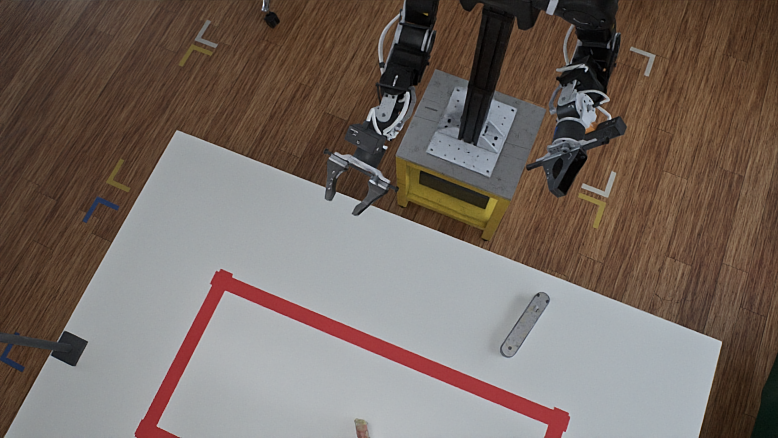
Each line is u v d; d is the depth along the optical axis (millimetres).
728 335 1973
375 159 1170
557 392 1207
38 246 2131
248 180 1371
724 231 2087
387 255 1307
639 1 2402
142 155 2235
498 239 2098
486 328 1252
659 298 2018
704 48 2326
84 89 2334
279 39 2383
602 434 1179
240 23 2412
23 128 2286
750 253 2059
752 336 1969
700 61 2307
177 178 1377
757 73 2285
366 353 1242
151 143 2250
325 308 1274
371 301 1276
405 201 2057
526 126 1714
